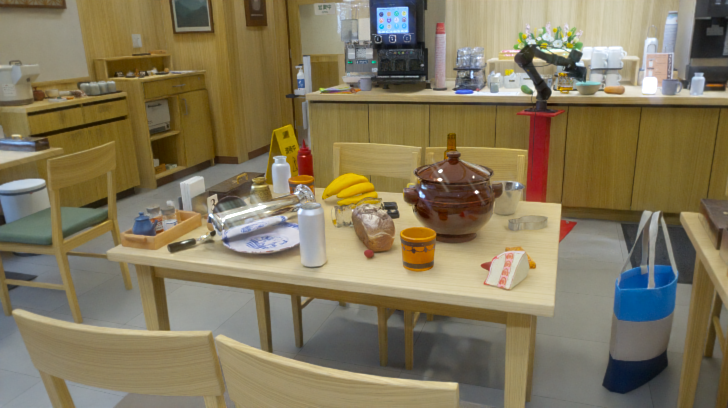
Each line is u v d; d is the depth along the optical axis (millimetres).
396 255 1496
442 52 4087
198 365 1006
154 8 5502
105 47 4958
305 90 4591
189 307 2810
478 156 2384
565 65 3425
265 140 6306
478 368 2234
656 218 1932
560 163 3776
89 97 4293
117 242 2947
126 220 4167
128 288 3017
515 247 1484
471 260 1448
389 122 4090
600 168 3701
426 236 1437
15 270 3331
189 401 1382
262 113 6204
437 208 1501
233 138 5749
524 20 4532
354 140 4221
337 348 2406
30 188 3481
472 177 1496
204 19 5464
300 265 1453
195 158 5465
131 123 4875
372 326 2574
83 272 3271
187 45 5619
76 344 1032
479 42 4694
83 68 4751
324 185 4413
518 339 1306
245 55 5802
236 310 2764
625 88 3915
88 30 4771
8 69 3824
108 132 4462
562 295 2806
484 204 1507
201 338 980
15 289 3078
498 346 2381
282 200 1652
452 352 2349
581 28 4412
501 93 3859
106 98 4414
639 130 3560
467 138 3935
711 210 1576
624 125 3580
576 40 4299
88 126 4325
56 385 1152
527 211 1810
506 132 3835
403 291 1315
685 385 1818
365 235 1523
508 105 3782
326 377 858
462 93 3882
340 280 1364
